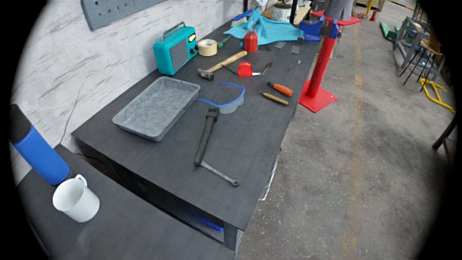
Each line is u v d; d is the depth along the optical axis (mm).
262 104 779
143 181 910
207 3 1150
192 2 1026
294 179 1468
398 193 1374
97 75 688
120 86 802
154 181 540
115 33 695
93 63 657
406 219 1230
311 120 1915
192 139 648
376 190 1399
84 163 571
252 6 1780
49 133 584
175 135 658
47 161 452
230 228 593
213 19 1273
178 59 884
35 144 412
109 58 710
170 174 556
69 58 572
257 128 687
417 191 1376
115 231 442
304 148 1674
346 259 1084
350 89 2307
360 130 1833
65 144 650
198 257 414
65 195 445
